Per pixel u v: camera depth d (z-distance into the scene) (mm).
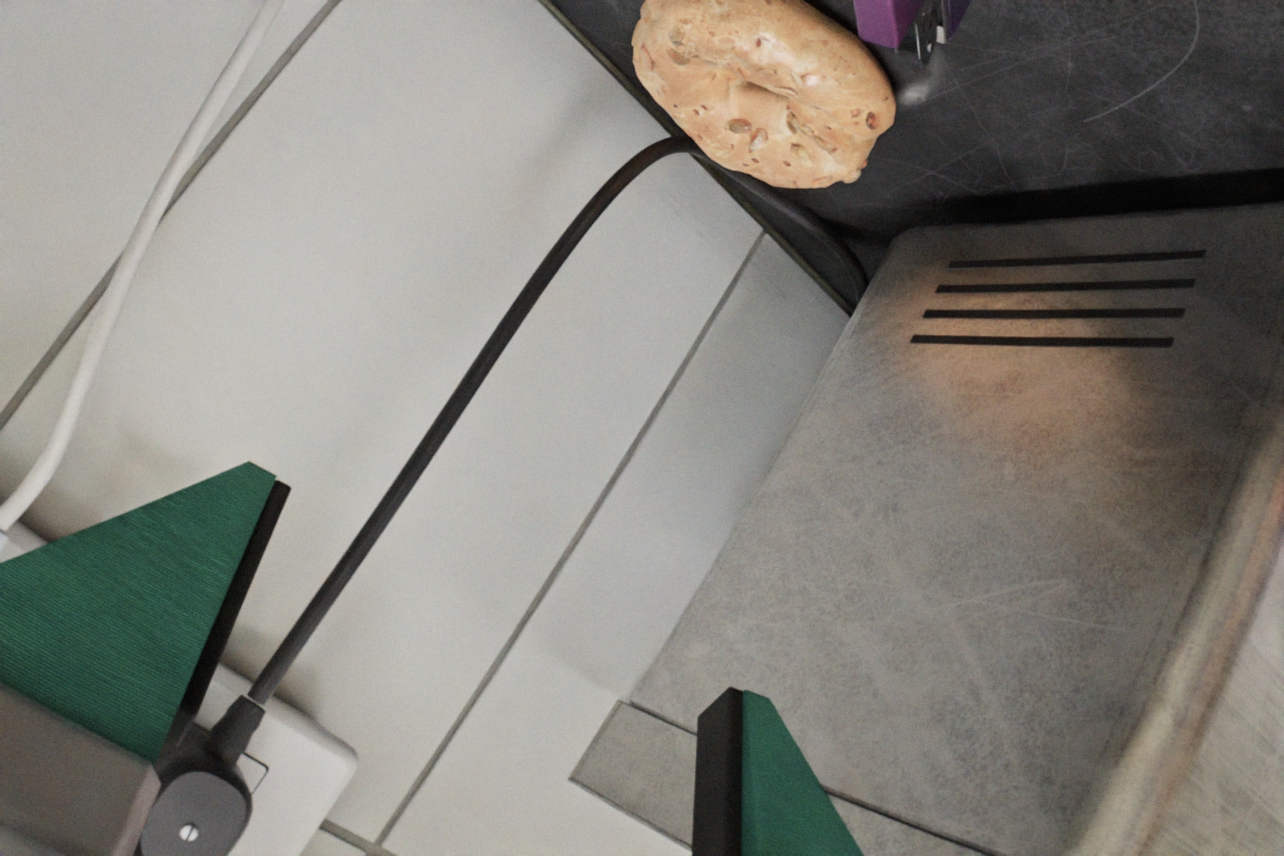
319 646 405
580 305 481
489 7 473
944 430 360
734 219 527
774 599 357
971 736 273
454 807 423
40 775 76
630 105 504
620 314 490
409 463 377
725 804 117
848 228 501
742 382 520
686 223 513
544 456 464
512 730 441
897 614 320
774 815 116
